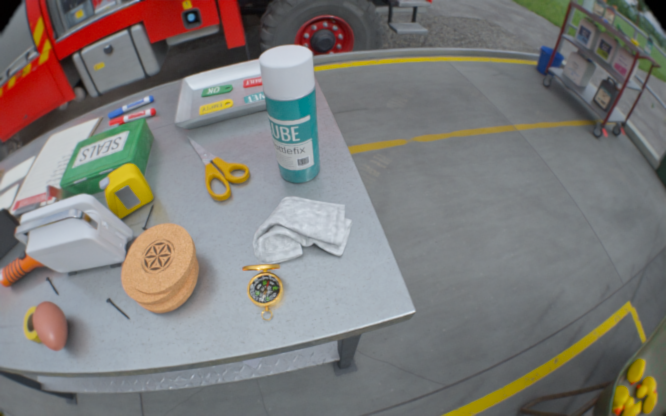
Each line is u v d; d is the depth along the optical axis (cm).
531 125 184.8
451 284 120.0
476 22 453.3
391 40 368.8
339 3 209.4
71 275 36.8
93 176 42.5
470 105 194.6
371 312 34.7
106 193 38.1
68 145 55.5
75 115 306.9
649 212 140.2
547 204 143.6
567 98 215.4
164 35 187.0
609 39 140.8
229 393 96.3
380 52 231.1
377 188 149.8
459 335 107.5
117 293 35.6
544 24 537.8
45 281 35.8
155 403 91.5
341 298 35.7
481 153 165.4
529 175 155.9
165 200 44.9
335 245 39.3
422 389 96.7
